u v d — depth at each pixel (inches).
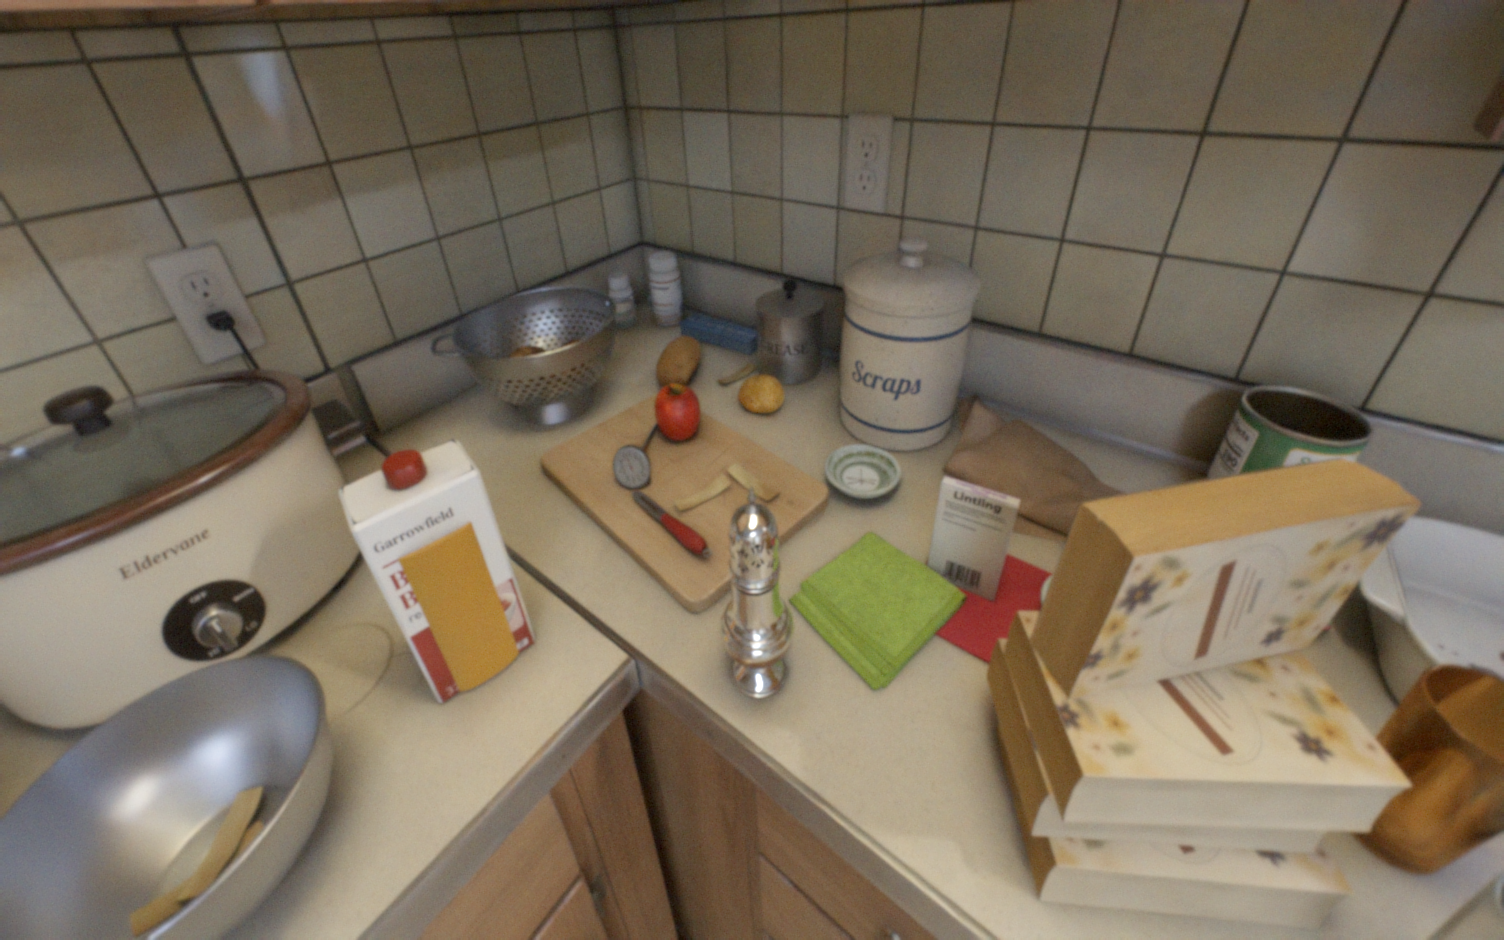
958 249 31.33
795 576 23.93
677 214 43.45
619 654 21.41
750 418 33.55
